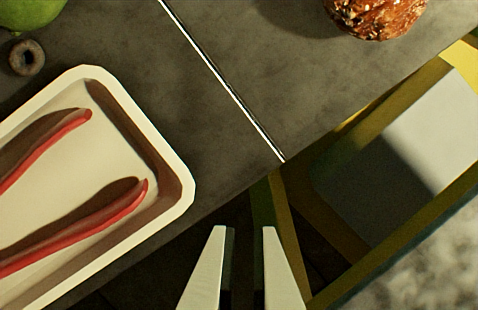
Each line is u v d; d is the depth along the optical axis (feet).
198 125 1.727
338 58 1.710
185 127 1.726
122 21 1.652
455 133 3.679
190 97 1.709
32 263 1.695
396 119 3.637
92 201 1.755
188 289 0.434
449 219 2.130
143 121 1.641
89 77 1.606
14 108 1.685
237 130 1.737
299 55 1.702
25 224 1.759
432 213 2.227
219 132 1.735
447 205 2.198
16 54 1.606
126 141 1.722
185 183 1.686
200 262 0.477
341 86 1.728
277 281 0.450
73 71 1.600
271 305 0.415
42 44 1.651
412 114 3.635
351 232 4.143
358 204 3.739
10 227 1.759
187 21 1.663
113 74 1.682
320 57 1.706
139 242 1.718
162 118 1.717
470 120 3.667
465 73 3.948
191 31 1.670
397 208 3.762
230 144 1.745
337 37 1.697
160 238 1.795
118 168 1.738
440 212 2.197
